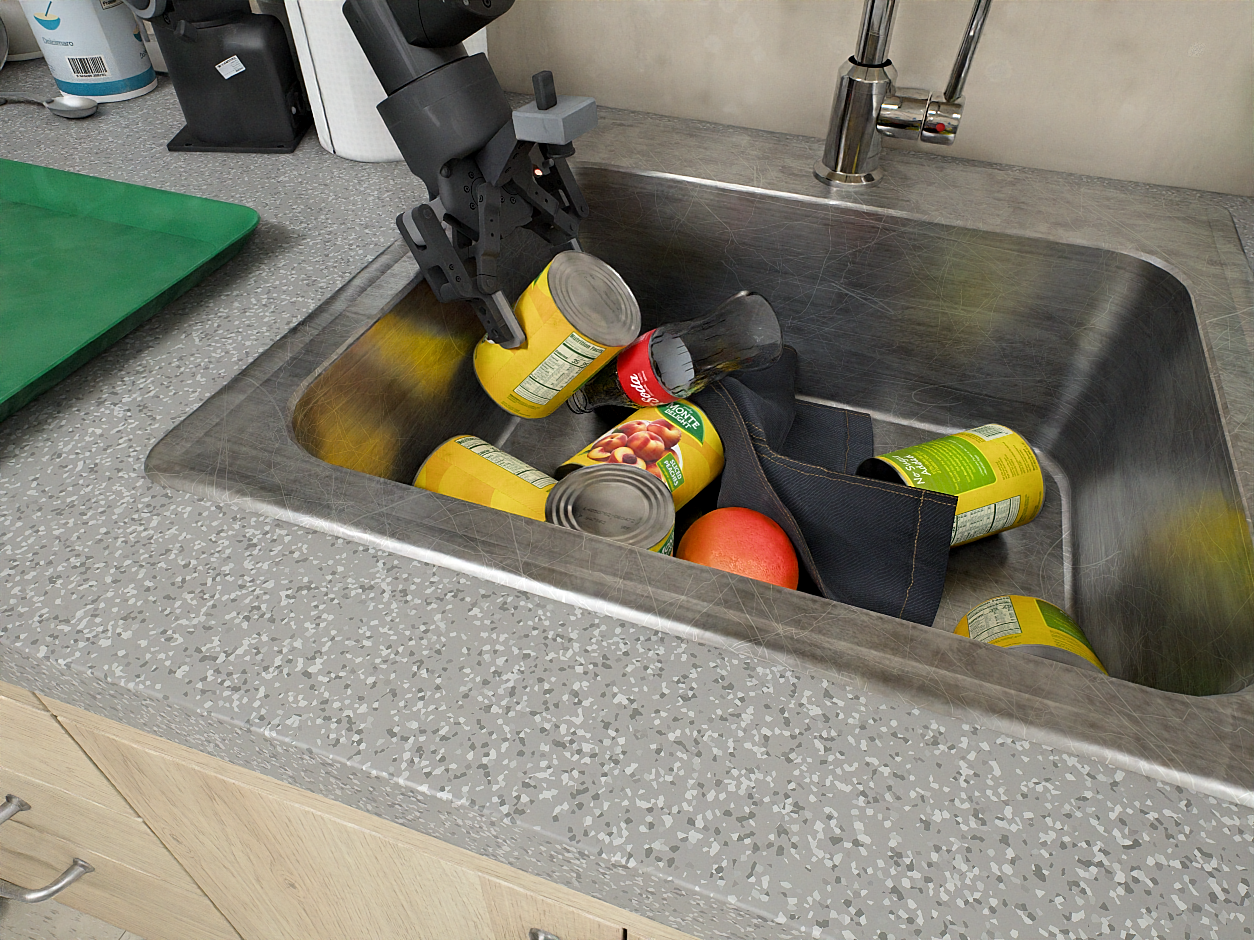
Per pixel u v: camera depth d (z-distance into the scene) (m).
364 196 0.614
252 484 0.389
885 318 0.658
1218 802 0.291
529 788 0.289
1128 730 0.306
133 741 0.494
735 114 0.722
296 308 0.505
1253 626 0.361
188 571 0.356
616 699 0.315
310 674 0.321
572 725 0.307
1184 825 0.285
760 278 0.672
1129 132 0.637
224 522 0.377
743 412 0.572
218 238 0.553
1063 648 0.398
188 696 0.313
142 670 0.321
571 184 0.592
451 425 0.603
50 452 0.408
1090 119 0.639
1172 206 0.619
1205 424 0.460
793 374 0.681
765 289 0.677
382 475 0.532
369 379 0.500
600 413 0.681
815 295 0.666
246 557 0.362
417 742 0.301
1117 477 0.561
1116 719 0.311
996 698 0.314
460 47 0.509
